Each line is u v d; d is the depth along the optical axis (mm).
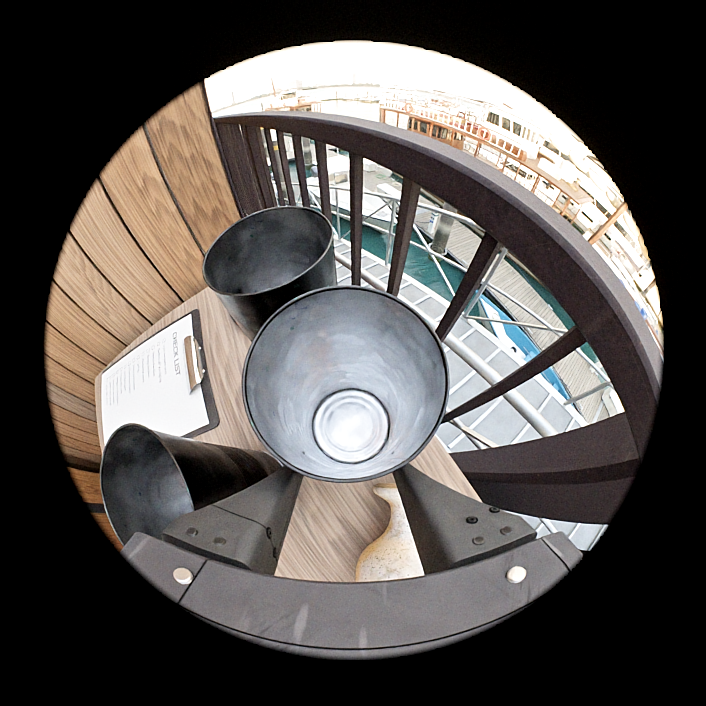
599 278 79
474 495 244
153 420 278
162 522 113
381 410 295
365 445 277
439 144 145
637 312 70
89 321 265
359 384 289
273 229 193
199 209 304
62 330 206
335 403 300
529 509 262
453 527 64
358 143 186
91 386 350
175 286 389
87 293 229
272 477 109
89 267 204
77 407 330
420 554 72
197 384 307
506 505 333
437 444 278
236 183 1309
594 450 159
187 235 327
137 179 177
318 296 134
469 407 316
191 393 301
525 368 188
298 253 223
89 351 300
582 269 86
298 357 176
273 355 142
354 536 228
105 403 282
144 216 237
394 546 172
